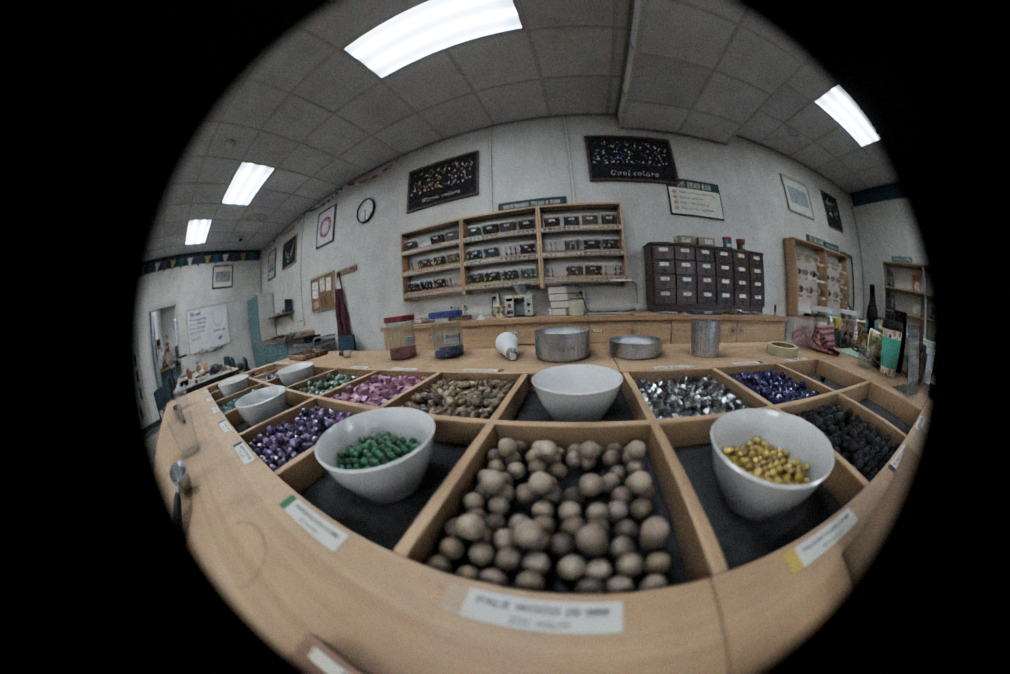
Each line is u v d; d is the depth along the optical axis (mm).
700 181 1768
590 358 569
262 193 1447
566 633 59
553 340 540
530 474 245
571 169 1978
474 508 169
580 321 1795
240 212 1413
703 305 1852
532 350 695
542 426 280
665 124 1569
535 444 263
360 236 2497
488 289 2342
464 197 2202
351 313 2729
